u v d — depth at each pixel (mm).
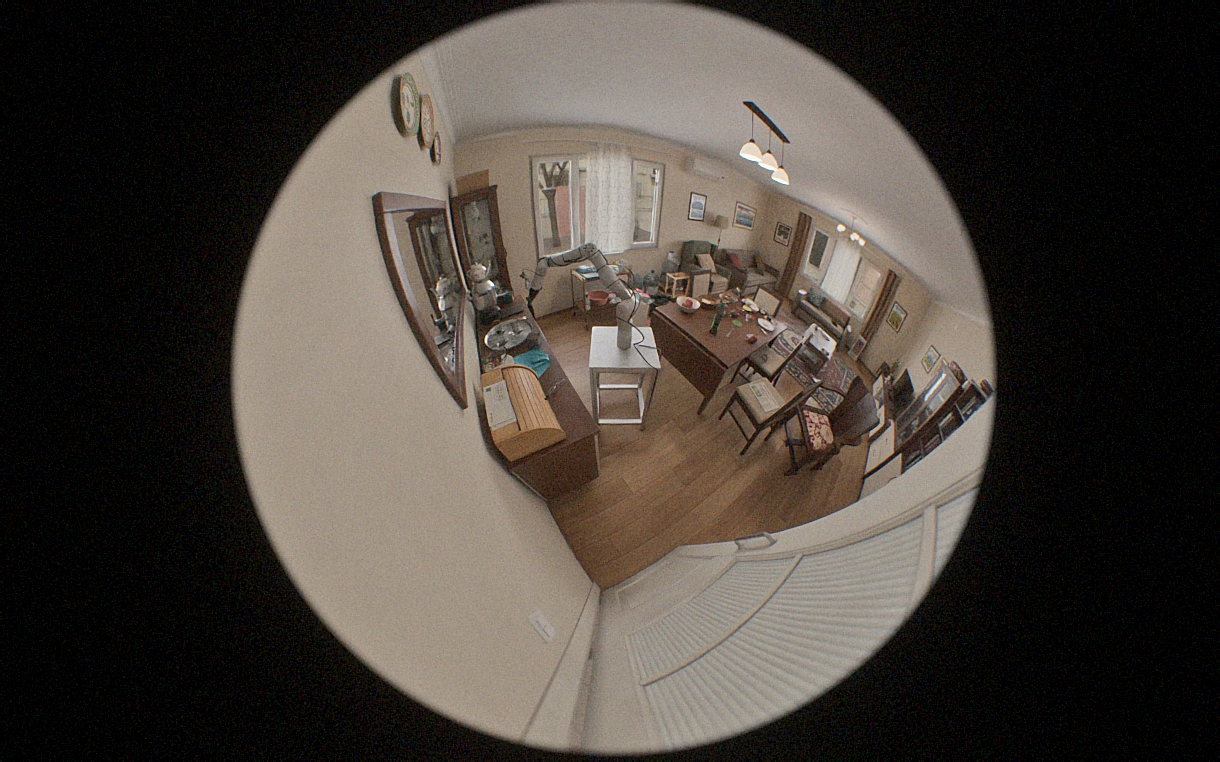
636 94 573
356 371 154
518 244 2193
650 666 129
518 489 908
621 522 1394
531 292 1361
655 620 350
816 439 1349
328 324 88
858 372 2634
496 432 753
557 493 1357
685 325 1760
